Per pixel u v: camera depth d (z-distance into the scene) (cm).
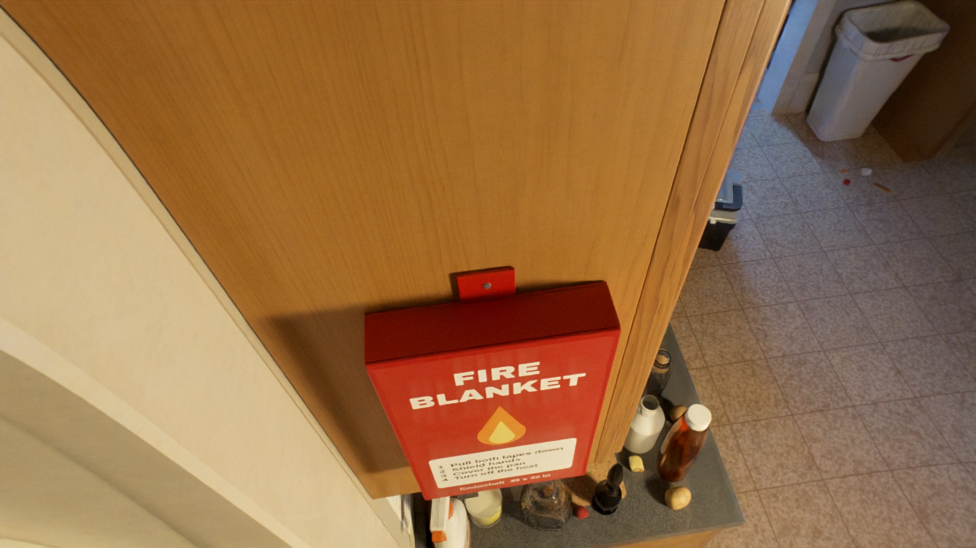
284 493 37.9
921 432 216.9
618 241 37.6
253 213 31.0
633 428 111.8
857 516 199.7
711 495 114.9
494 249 36.3
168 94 25.0
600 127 29.8
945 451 212.8
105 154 22.3
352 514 53.3
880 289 255.2
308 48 24.2
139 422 23.5
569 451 55.3
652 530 111.3
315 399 48.5
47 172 19.5
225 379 30.5
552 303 39.7
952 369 231.9
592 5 24.6
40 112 19.6
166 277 25.6
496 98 27.5
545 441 52.3
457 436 48.4
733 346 239.7
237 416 31.6
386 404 41.9
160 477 27.1
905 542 195.2
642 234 37.4
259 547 38.2
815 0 278.0
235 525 34.1
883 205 284.6
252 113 26.3
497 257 37.0
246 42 23.7
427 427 46.0
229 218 31.1
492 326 38.7
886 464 210.0
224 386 30.3
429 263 36.5
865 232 274.7
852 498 203.2
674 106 29.5
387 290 38.1
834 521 198.8
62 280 19.8
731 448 214.3
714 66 27.9
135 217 23.7
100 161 22.0
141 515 30.5
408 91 26.5
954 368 232.1
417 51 25.0
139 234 23.9
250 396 33.3
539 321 38.9
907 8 281.4
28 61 19.9
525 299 40.0
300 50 24.3
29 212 18.8
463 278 37.6
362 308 39.3
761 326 245.2
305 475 41.5
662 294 43.5
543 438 51.7
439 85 26.5
